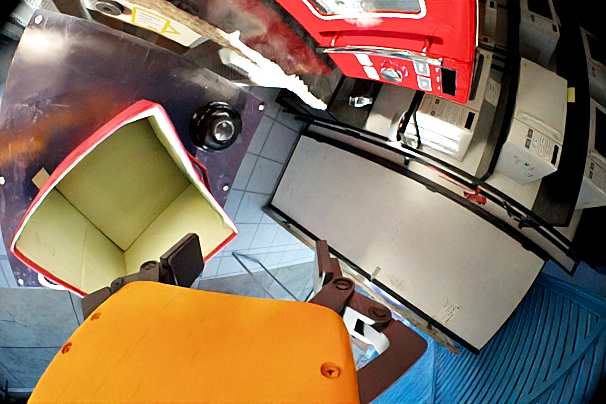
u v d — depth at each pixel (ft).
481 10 0.338
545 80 1.047
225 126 1.492
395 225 4.040
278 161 5.713
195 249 0.422
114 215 1.140
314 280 0.402
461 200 3.190
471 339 2.710
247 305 0.213
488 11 1.370
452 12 0.313
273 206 6.191
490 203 2.888
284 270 9.457
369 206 4.420
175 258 0.340
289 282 10.627
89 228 0.929
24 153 0.476
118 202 1.150
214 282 6.292
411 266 3.766
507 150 1.882
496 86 1.766
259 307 0.211
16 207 0.509
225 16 0.590
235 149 1.887
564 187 1.251
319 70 1.142
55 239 0.545
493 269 2.680
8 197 0.430
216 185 1.941
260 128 4.689
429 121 2.478
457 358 3.267
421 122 2.677
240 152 1.947
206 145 1.538
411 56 0.564
